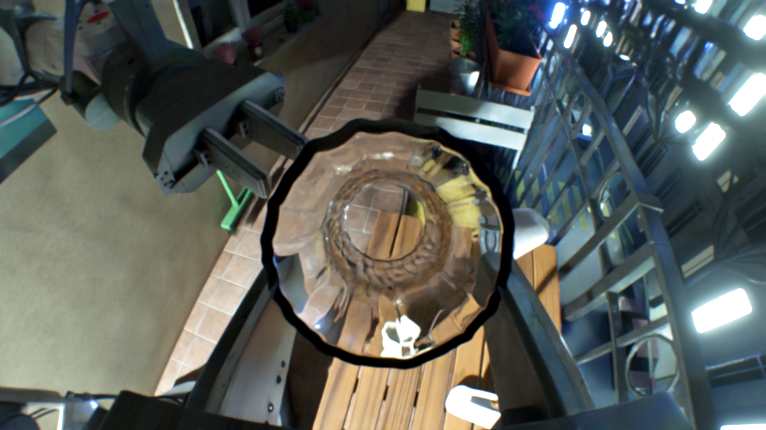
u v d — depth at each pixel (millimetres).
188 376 1070
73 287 631
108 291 767
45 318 541
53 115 499
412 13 4053
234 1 1246
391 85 2500
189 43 884
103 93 184
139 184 853
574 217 641
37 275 517
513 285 76
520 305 68
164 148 150
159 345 1036
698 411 201
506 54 916
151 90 174
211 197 1296
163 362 1062
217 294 1321
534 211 512
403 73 2656
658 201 384
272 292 75
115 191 754
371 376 498
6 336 434
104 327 752
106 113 195
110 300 777
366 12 2851
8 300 442
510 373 64
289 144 187
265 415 63
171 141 153
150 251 956
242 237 1526
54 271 567
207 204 1276
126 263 841
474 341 538
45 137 450
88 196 656
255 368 61
